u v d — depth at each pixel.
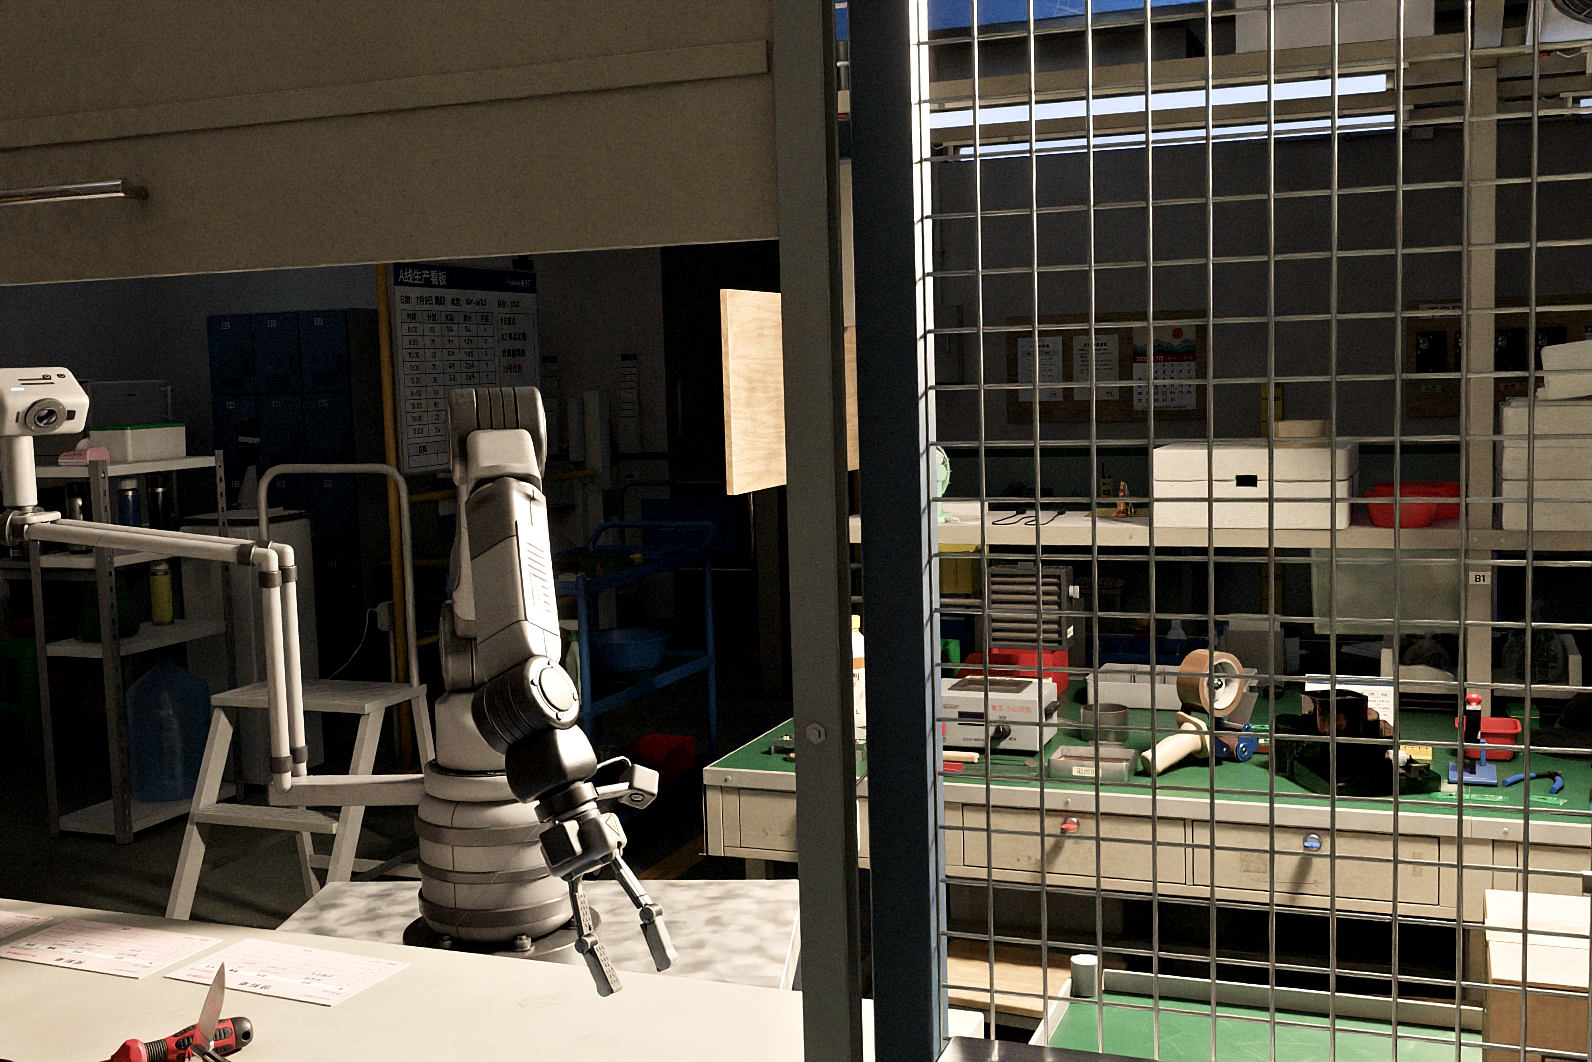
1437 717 3.043
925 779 1.041
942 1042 1.073
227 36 1.143
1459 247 0.917
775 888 1.977
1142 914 3.977
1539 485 2.839
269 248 1.148
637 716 6.891
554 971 1.470
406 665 6.013
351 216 1.121
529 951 1.655
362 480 8.796
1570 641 3.182
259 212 1.148
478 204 1.085
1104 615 1.009
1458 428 7.159
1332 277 0.940
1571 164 6.899
